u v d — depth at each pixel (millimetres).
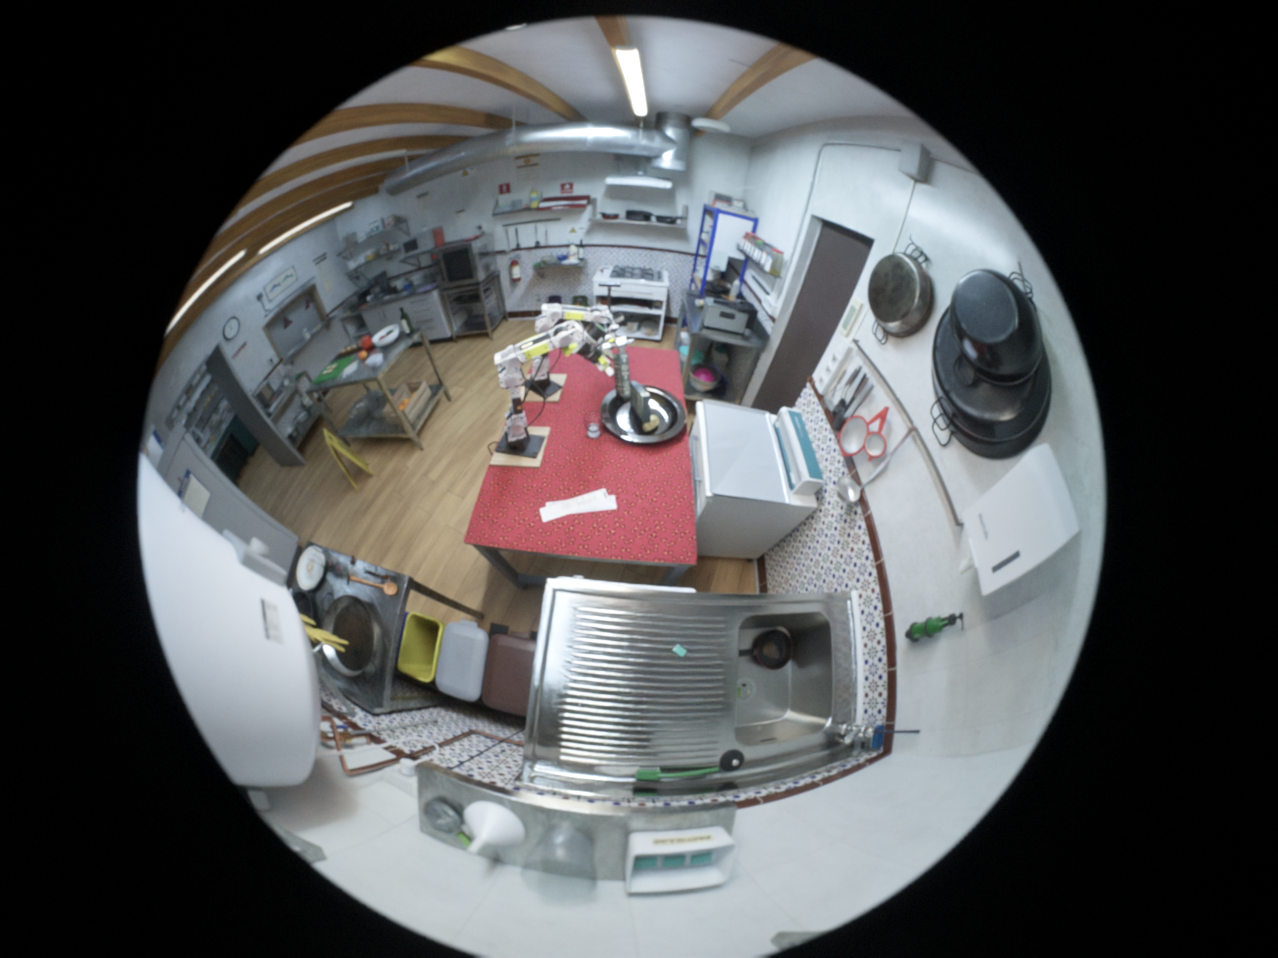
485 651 1107
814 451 1242
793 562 1430
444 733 728
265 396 1481
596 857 208
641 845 202
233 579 115
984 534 280
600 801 493
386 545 1805
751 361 2029
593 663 799
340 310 2494
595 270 2937
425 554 1805
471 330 3132
